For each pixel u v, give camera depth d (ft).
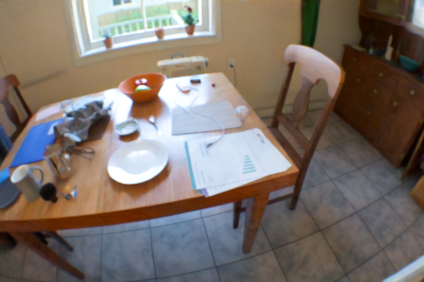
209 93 3.336
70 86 4.741
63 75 4.490
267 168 2.008
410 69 4.419
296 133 3.501
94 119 2.611
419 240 3.141
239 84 6.344
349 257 3.267
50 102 4.744
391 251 3.147
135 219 1.740
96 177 1.891
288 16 5.368
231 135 2.430
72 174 1.900
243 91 6.535
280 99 3.871
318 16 5.261
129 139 2.394
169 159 2.128
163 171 1.992
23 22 3.177
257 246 3.679
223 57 5.675
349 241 3.553
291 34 5.751
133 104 3.099
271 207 4.406
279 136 4.008
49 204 1.555
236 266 3.362
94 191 1.748
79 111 2.556
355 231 3.718
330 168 5.287
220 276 3.207
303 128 6.787
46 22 3.500
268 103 7.096
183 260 3.442
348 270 3.050
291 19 5.447
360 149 5.877
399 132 4.743
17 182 1.351
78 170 1.953
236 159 2.113
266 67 6.235
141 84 3.151
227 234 3.908
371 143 6.048
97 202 1.650
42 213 1.458
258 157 2.133
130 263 3.292
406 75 4.106
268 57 6.043
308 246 3.595
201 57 5.057
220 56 5.633
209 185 1.847
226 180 1.893
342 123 7.056
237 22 5.152
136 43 4.664
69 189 1.719
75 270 2.701
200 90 3.431
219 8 4.757
